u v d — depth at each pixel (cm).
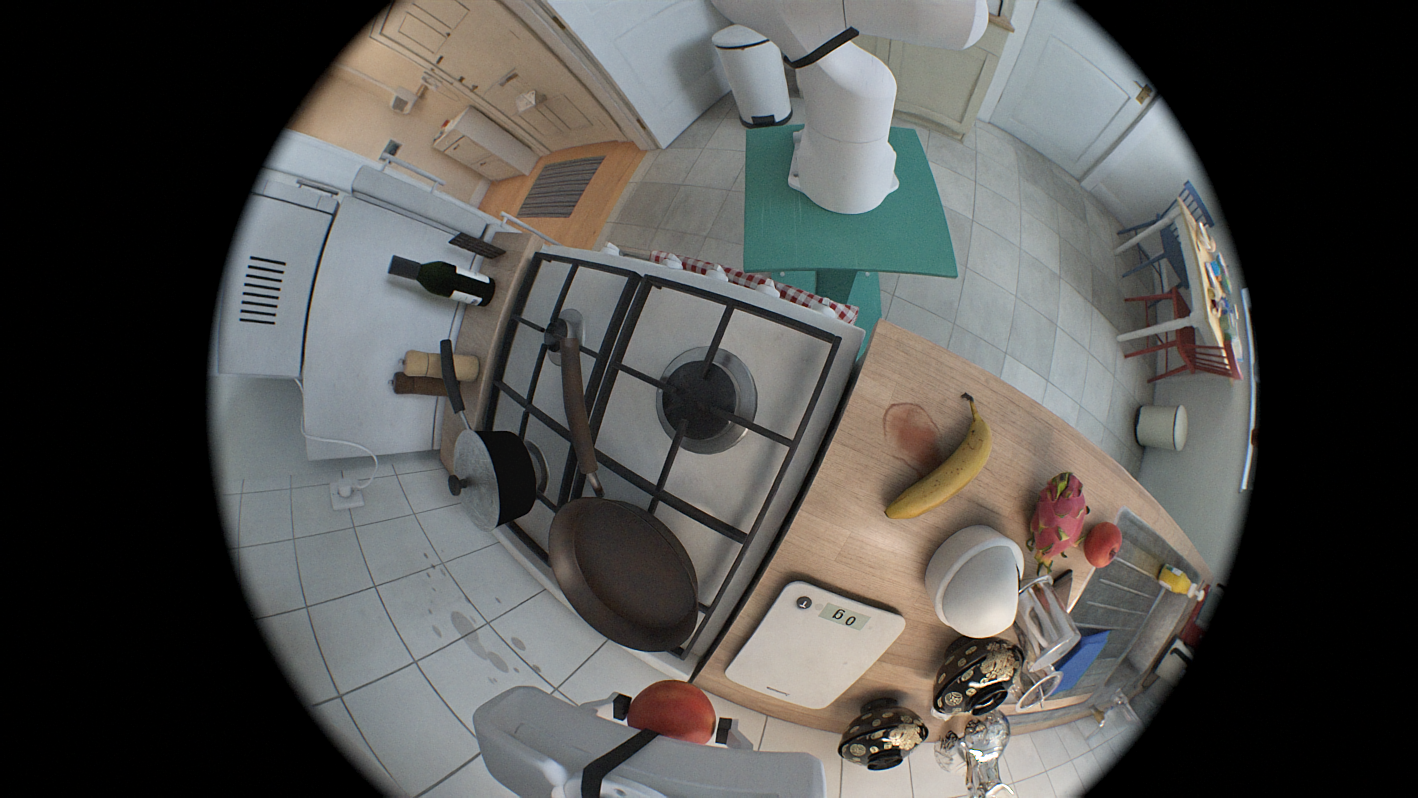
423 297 38.7
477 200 195.3
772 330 36.1
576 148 160.1
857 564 29.2
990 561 18.9
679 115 122.7
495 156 139.1
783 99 104.2
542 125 129.1
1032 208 83.4
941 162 97.8
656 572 35.1
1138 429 59.2
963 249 98.6
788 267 41.0
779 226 41.3
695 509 35.5
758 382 36.6
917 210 35.5
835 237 39.1
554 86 88.4
